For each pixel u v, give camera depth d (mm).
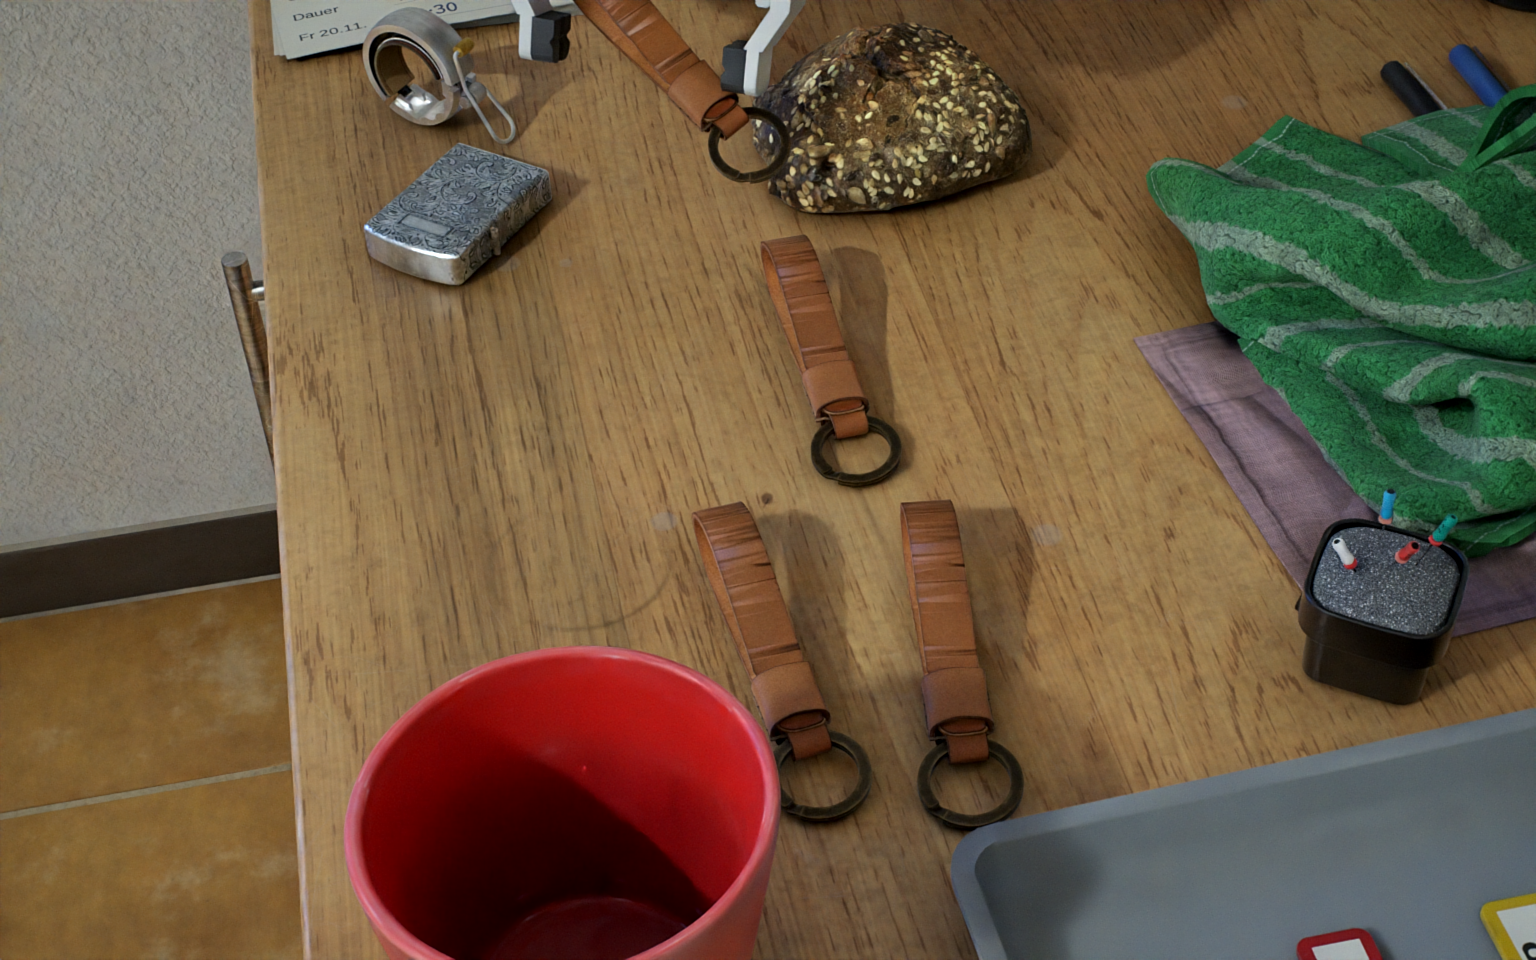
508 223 866
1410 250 778
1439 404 776
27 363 1629
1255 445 771
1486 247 788
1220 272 798
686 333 828
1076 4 993
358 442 788
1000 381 803
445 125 936
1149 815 630
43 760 1678
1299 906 626
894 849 648
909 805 660
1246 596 720
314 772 676
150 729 1698
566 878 624
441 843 586
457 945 602
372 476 774
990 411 791
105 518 1745
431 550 746
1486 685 689
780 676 681
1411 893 628
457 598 729
